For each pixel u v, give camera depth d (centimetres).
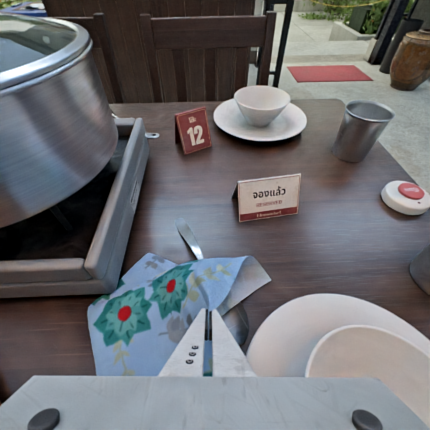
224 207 36.4
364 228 33.6
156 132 51.1
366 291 27.5
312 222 34.4
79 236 25.9
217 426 5.4
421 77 227.8
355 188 39.0
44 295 25.4
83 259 22.0
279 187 33.2
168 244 32.0
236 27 73.4
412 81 232.5
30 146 18.0
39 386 6.6
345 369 20.9
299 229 33.5
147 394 6.4
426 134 188.9
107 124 25.5
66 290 24.7
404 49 223.4
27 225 27.0
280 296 27.2
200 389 6.6
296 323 24.0
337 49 341.3
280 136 46.9
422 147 177.0
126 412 5.8
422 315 25.7
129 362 21.5
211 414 5.8
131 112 57.2
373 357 20.2
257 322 25.4
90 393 6.4
